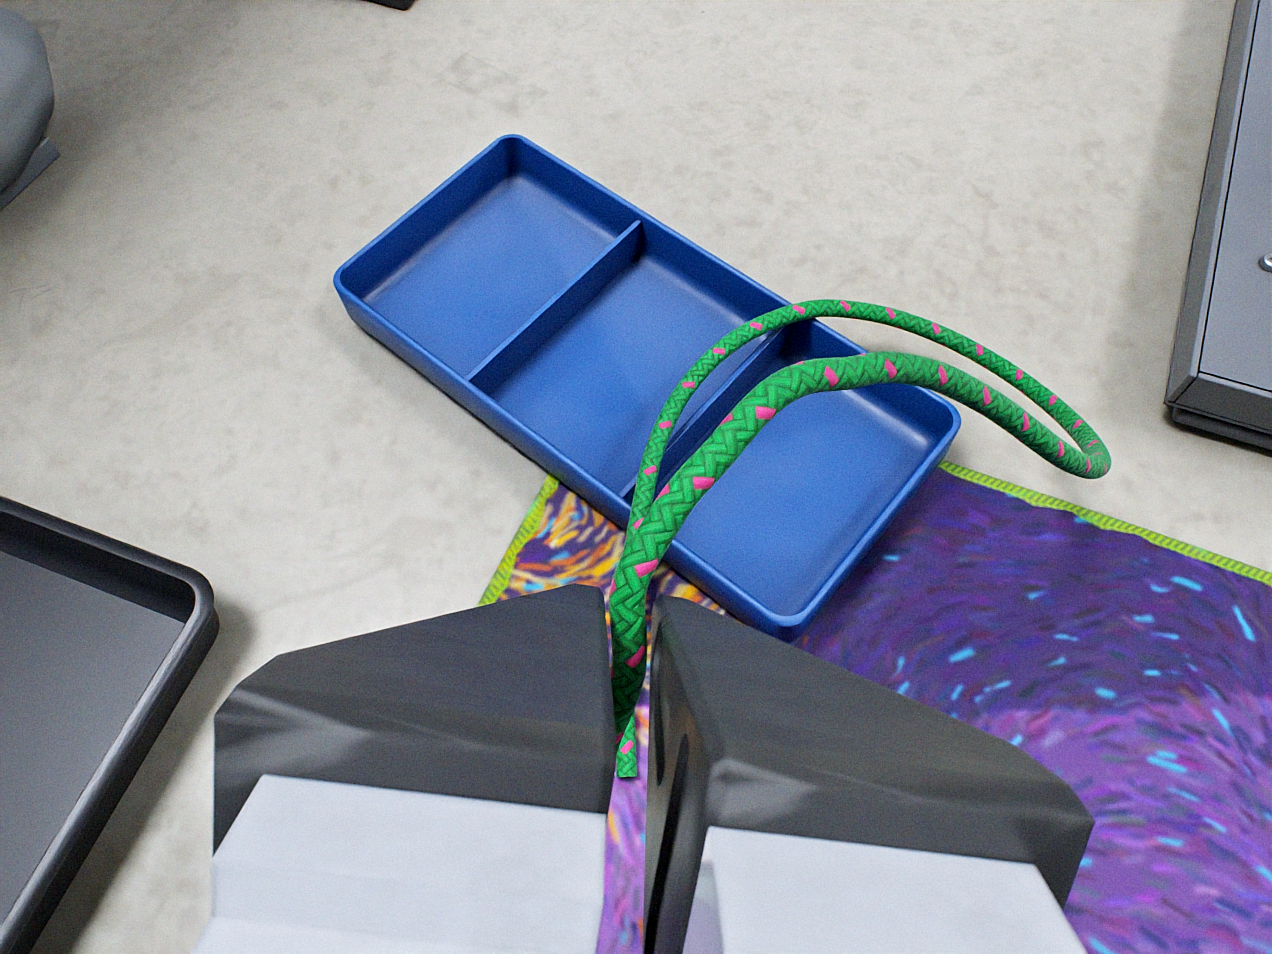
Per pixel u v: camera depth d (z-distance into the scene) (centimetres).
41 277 27.1
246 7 32.2
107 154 29.3
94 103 30.3
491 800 6.2
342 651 7.5
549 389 24.3
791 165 28.1
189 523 23.4
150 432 24.6
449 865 5.6
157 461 24.2
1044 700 20.6
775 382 11.8
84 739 20.8
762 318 22.8
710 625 10.7
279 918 5.5
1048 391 21.7
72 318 26.4
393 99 29.9
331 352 25.6
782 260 26.5
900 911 5.8
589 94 29.7
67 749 20.8
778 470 23.1
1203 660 20.9
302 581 22.6
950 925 5.8
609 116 29.3
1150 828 19.4
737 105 29.3
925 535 22.5
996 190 27.4
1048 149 28.0
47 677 21.5
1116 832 19.4
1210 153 26.4
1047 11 30.7
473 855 5.7
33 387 25.4
